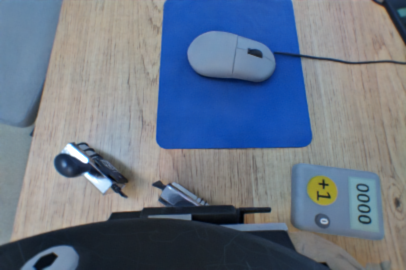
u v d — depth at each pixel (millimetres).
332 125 262
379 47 291
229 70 247
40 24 632
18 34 630
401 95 272
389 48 290
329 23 302
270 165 249
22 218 236
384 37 295
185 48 289
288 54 278
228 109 264
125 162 251
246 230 108
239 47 247
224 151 254
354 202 214
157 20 306
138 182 245
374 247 225
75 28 304
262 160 251
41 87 598
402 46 291
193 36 294
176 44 290
